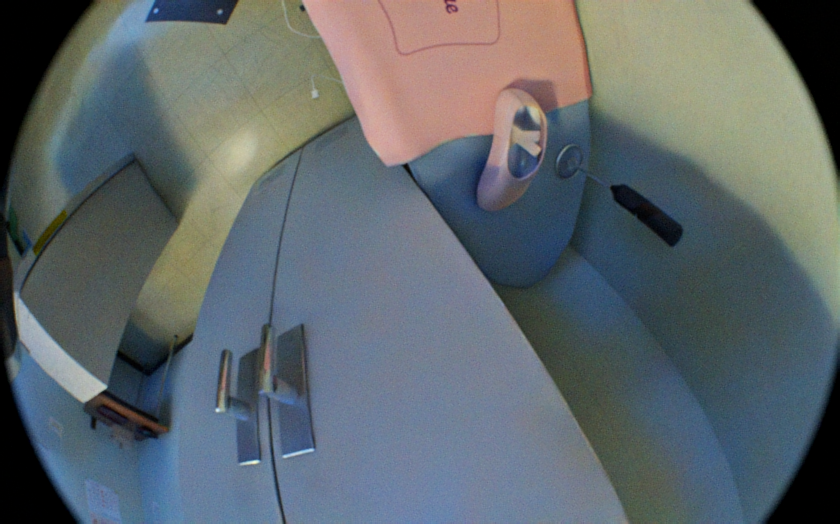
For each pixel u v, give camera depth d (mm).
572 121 345
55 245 188
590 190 513
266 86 714
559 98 310
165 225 778
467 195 388
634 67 217
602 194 478
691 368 346
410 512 126
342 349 232
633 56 204
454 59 247
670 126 224
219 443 206
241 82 660
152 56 371
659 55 162
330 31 190
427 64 244
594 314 584
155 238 702
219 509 147
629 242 460
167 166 713
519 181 335
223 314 363
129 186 563
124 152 547
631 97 263
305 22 596
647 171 321
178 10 294
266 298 334
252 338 293
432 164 338
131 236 564
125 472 566
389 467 152
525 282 596
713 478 178
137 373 1219
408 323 225
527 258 538
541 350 591
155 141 617
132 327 1072
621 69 242
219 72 591
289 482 161
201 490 166
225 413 191
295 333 264
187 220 905
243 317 331
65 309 213
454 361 189
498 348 182
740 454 139
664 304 407
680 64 141
